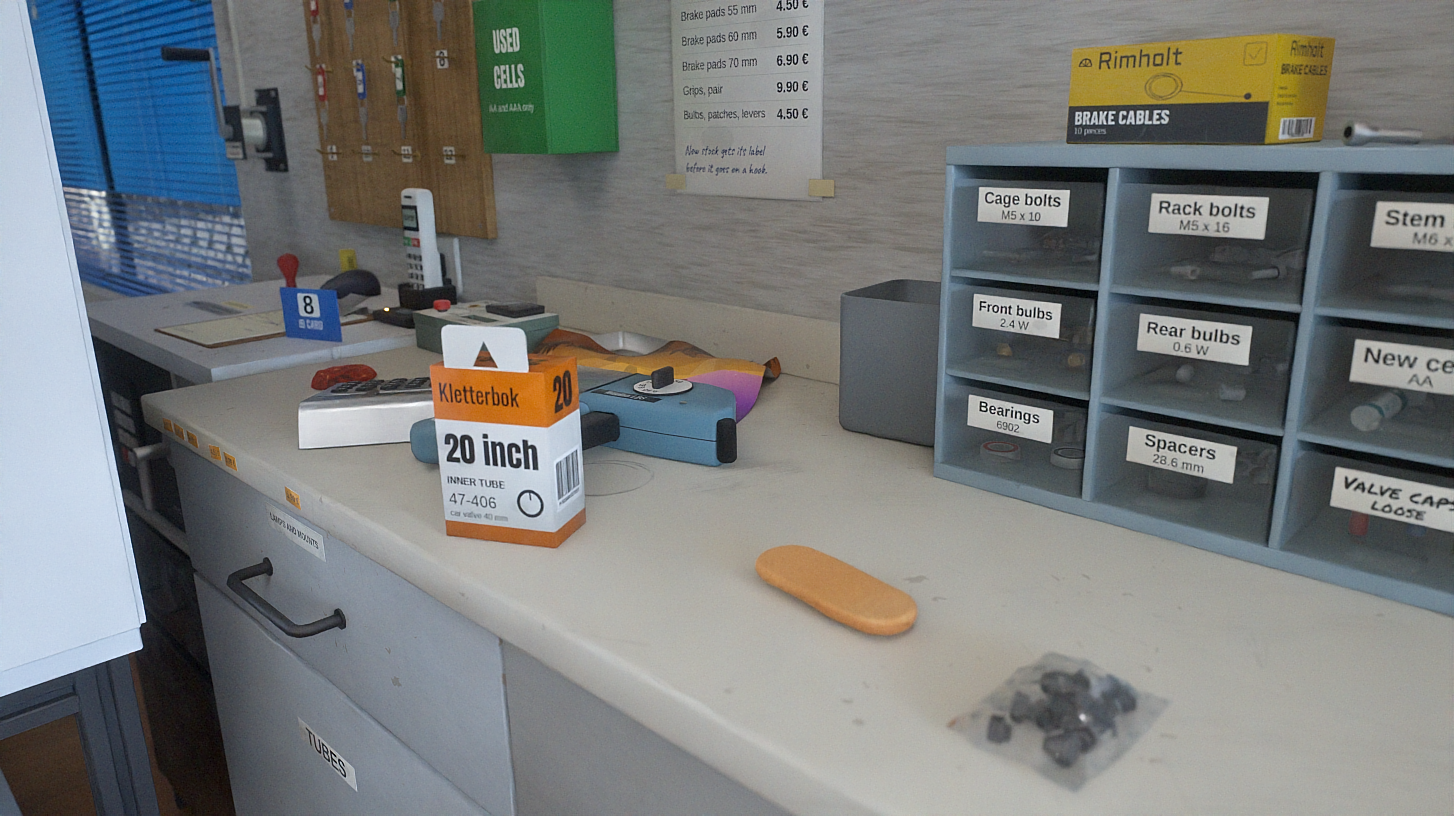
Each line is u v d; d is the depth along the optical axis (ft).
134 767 2.847
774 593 1.804
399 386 2.977
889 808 1.240
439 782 2.310
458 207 4.638
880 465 2.459
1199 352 1.869
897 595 1.680
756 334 3.411
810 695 1.482
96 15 8.940
